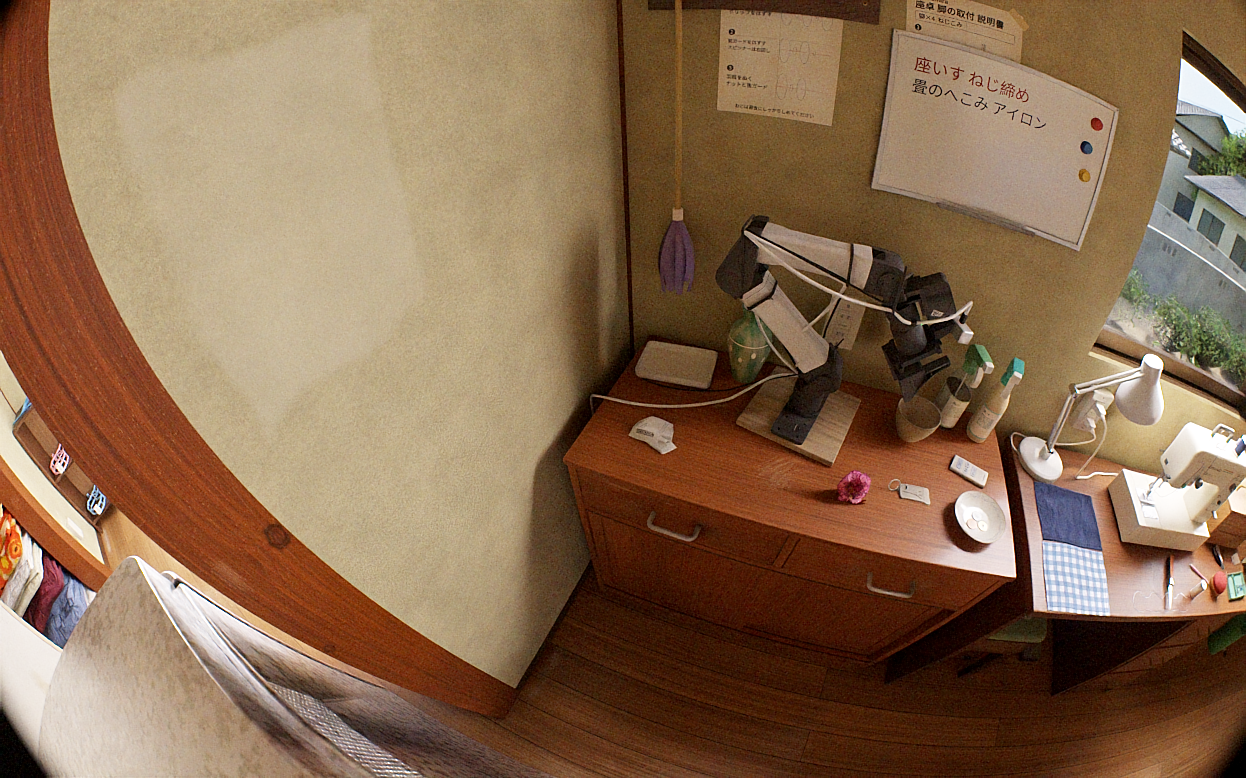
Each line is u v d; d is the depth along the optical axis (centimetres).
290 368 33.3
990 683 84.8
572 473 84.5
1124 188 42.6
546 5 49.1
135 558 32.8
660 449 81.5
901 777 69.5
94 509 105.2
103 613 23.3
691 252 88.8
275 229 28.6
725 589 95.5
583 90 65.0
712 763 83.8
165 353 21.2
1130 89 31.5
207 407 25.5
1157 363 46.1
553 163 64.3
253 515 30.4
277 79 23.3
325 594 39.4
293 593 34.9
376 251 39.8
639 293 106.3
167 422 21.7
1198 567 35.7
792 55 60.4
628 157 85.3
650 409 91.0
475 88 44.5
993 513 62.9
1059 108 42.4
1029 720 68.6
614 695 101.6
